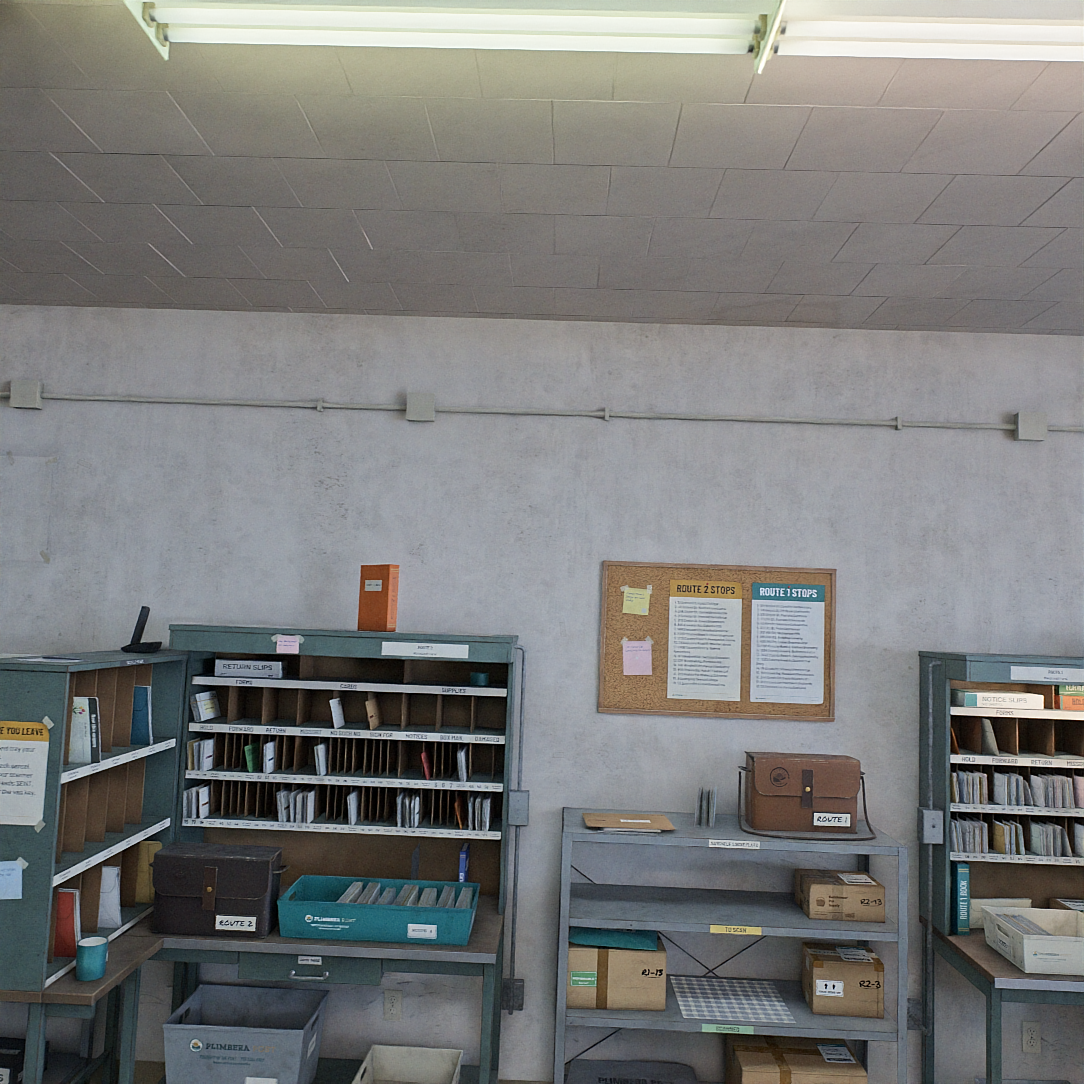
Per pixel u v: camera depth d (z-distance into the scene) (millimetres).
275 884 3015
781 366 3661
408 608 3616
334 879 3241
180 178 2589
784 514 3611
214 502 3670
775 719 3526
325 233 2927
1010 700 3292
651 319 3641
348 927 2956
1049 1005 3433
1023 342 3646
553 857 3522
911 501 3603
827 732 3536
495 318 3701
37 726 2540
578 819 3311
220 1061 3038
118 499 3680
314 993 3355
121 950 2799
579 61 1975
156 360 3725
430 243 2977
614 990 3123
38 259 3246
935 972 3452
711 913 3183
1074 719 3282
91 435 3705
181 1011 3178
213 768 3385
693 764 3538
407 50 1959
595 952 3132
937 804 3329
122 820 3034
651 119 2192
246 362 3715
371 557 3636
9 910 2501
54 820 2519
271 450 3682
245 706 3574
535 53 1952
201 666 3457
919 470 3613
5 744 2537
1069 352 3638
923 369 3646
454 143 2339
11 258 3247
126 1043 2939
